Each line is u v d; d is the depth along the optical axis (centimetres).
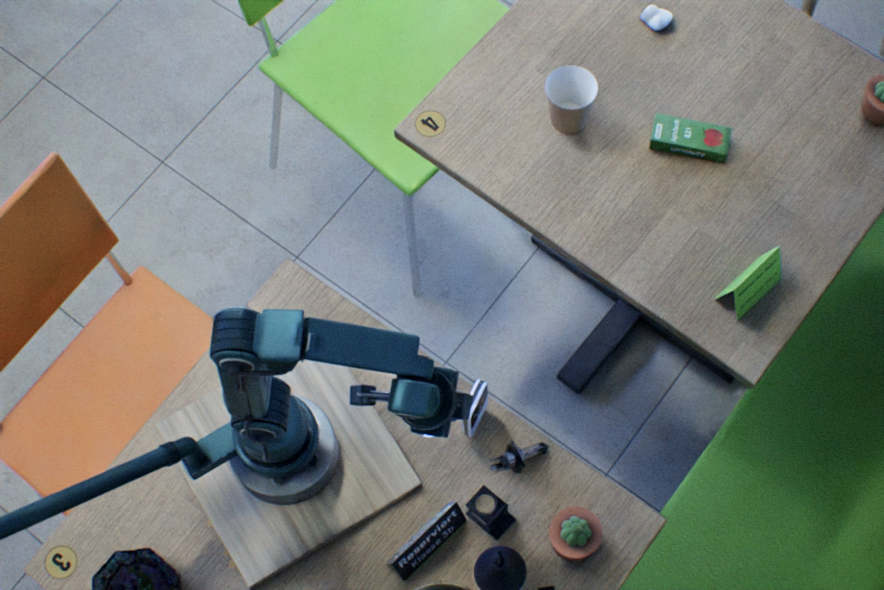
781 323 184.5
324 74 238.5
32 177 190.9
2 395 264.9
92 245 209.2
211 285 272.8
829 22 292.7
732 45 203.8
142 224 279.3
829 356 211.6
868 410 207.6
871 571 197.0
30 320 205.6
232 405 149.2
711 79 201.3
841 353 211.8
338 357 137.6
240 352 135.3
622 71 202.6
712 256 189.2
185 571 174.0
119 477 156.7
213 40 297.8
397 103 235.3
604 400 258.8
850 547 198.7
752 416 208.2
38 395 215.7
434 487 177.3
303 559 174.0
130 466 158.1
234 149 285.7
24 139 289.7
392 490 175.7
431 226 275.9
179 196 281.7
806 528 200.3
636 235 191.1
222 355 135.8
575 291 268.5
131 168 285.1
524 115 200.1
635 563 171.8
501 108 200.8
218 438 170.5
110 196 282.5
